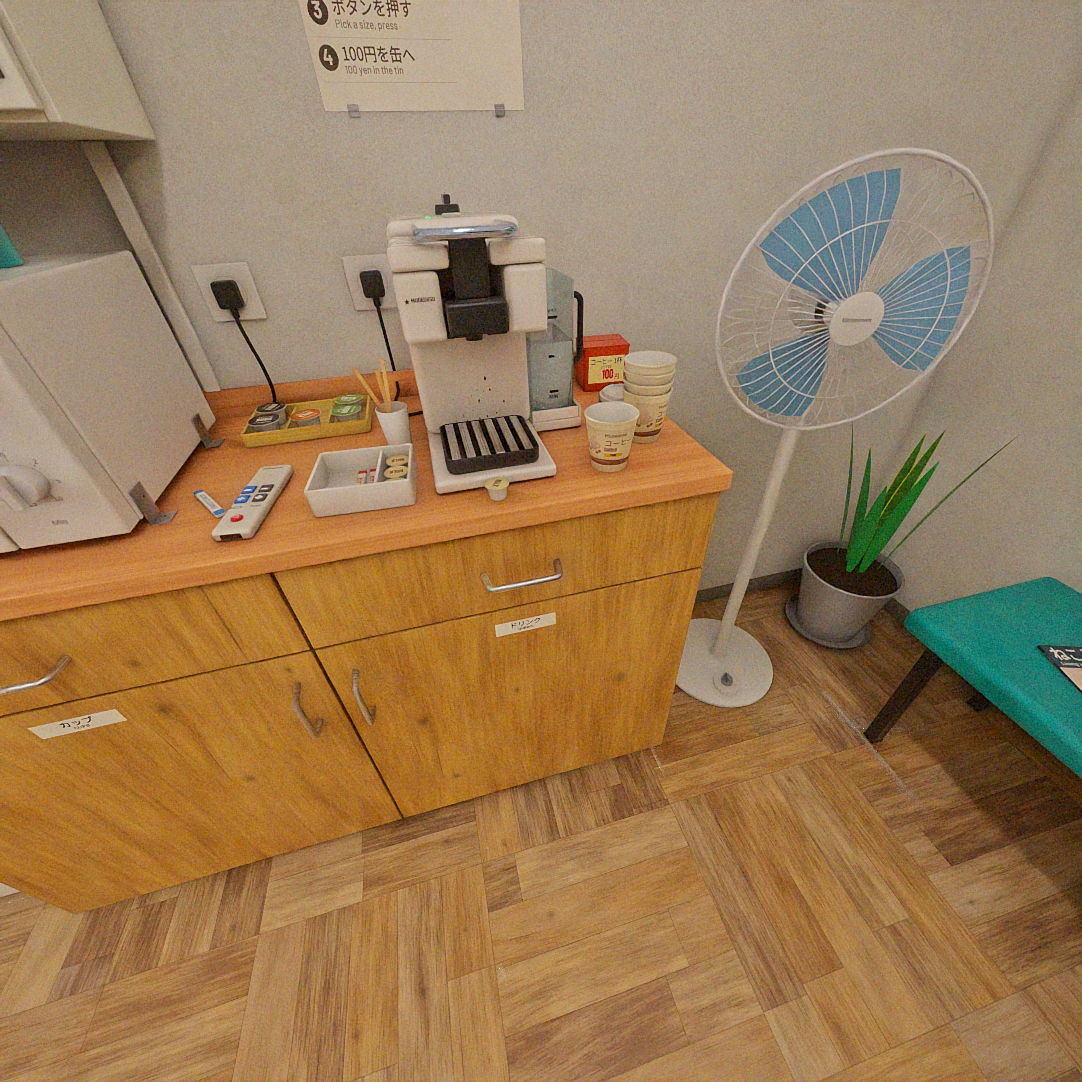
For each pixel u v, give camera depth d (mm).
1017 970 871
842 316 744
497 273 553
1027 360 1086
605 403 669
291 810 894
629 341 1009
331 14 633
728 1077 778
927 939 908
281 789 845
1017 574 1184
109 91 560
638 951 905
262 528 585
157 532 585
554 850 1043
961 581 1319
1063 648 918
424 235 463
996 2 822
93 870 842
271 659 659
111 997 880
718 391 1142
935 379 1287
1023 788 1119
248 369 855
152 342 679
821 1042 806
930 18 810
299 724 753
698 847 1039
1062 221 989
